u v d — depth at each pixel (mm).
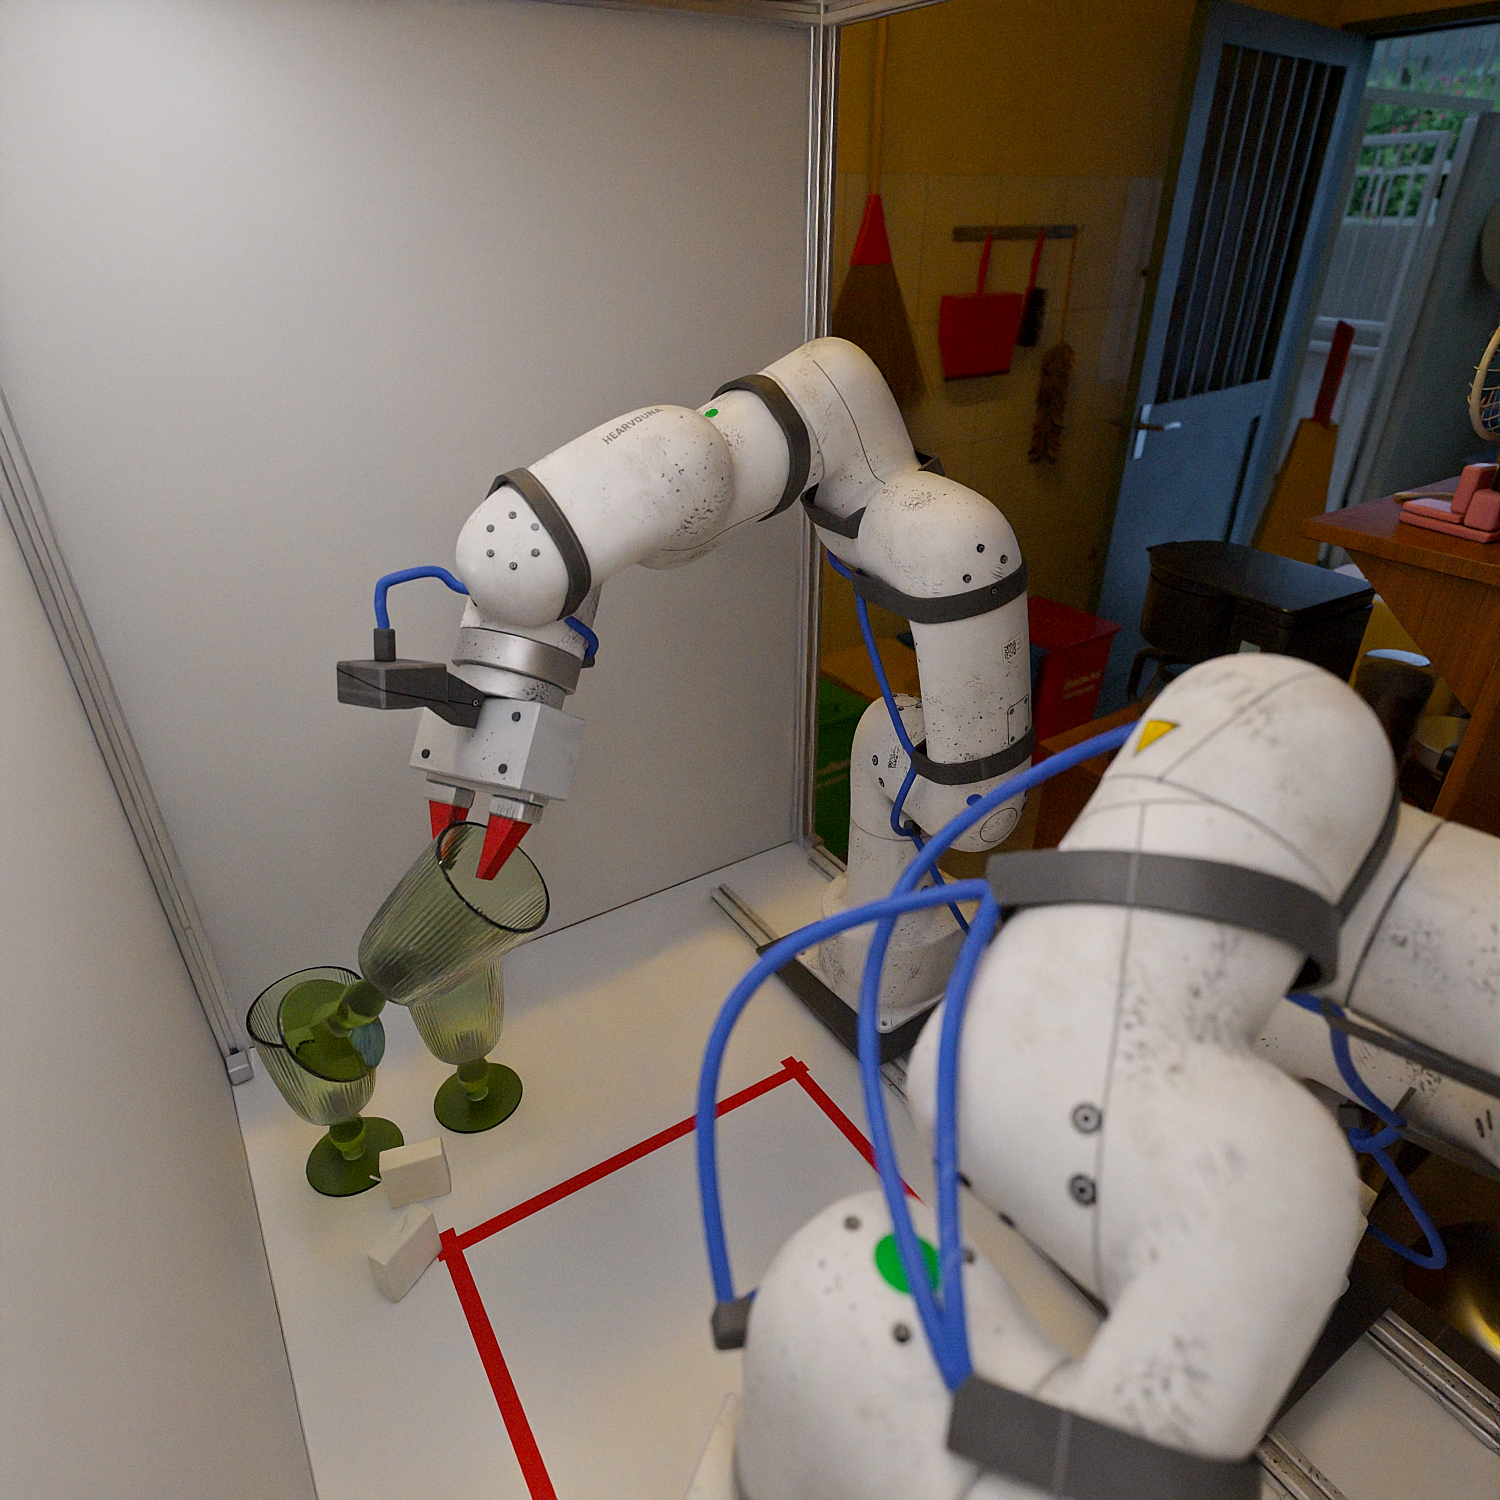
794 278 834
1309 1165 241
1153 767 300
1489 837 335
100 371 602
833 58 752
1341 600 1149
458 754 574
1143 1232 241
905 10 683
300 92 598
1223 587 1180
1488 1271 1289
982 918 306
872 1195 296
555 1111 796
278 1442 492
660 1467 570
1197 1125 245
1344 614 1163
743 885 1062
